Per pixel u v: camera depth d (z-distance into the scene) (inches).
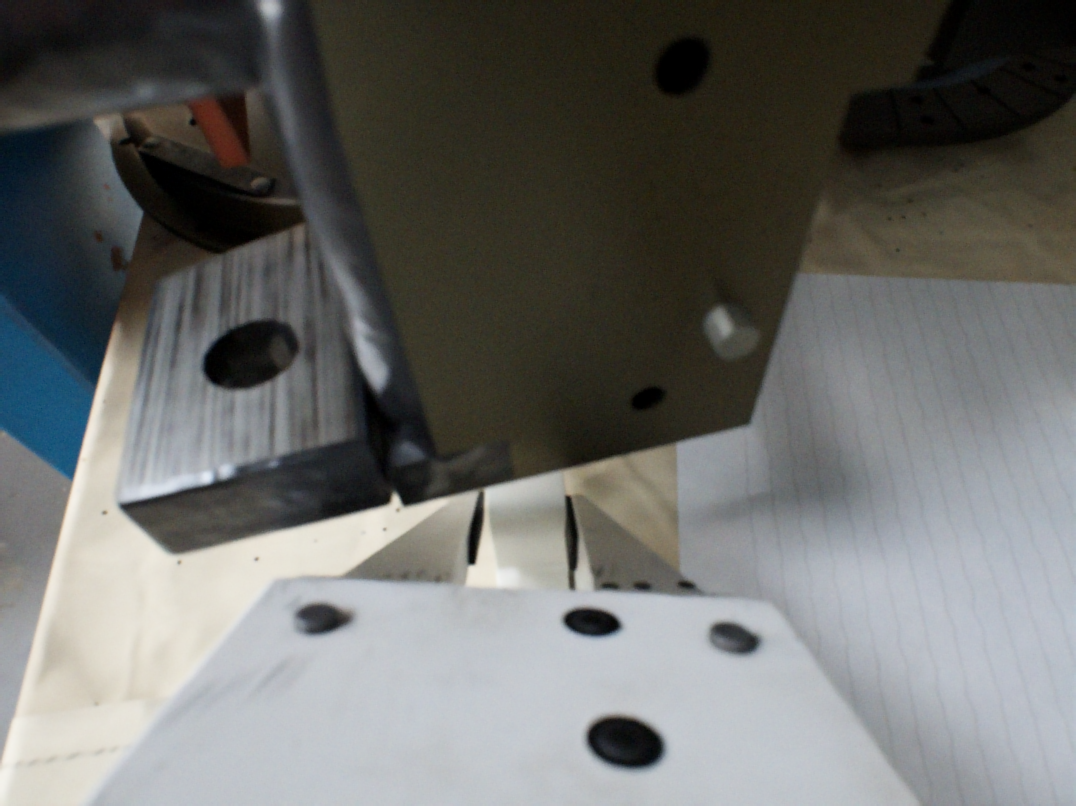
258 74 2.71
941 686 7.28
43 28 2.37
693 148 2.81
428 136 2.50
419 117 2.44
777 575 8.04
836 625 7.68
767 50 2.56
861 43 2.64
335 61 2.23
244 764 2.51
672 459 9.01
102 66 2.50
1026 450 8.88
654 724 2.86
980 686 7.26
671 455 9.05
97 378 11.29
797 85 2.71
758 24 2.48
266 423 3.91
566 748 2.69
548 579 7.88
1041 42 7.54
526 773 2.54
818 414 9.29
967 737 7.00
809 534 8.33
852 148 12.46
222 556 8.47
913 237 11.14
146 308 10.77
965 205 11.52
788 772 2.63
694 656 3.40
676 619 3.76
